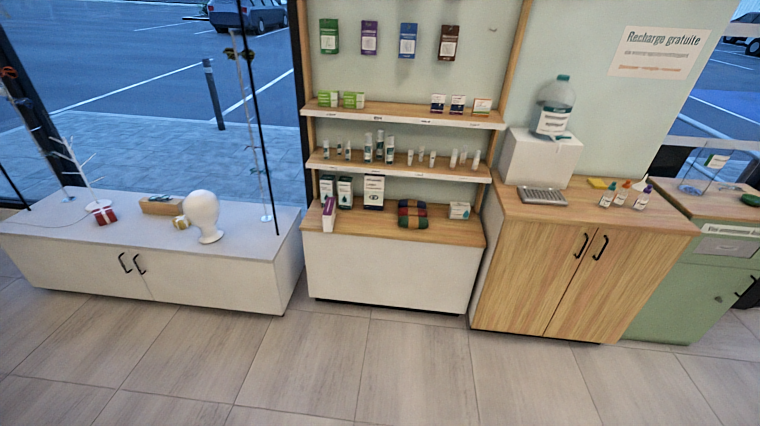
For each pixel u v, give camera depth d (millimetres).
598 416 1622
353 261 1849
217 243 1789
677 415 1640
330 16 1485
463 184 1883
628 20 1384
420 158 1718
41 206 2011
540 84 1557
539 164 1582
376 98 1666
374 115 1491
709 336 2033
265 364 1779
